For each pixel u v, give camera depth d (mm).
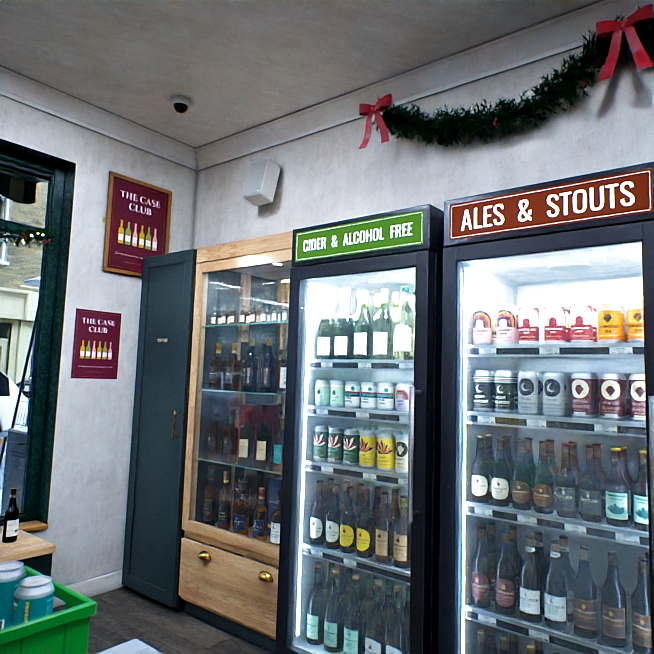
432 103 2898
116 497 3506
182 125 3605
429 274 2018
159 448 3354
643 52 2125
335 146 3285
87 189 3430
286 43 2682
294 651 2224
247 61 2847
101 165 3509
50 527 3181
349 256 2246
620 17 2322
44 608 1018
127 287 3620
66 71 2999
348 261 2242
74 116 3351
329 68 2886
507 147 2618
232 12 2466
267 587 2731
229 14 2481
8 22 2592
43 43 2749
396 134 3021
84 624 1026
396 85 2965
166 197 3872
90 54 2831
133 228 3661
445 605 1847
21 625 936
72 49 2792
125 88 3158
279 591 2297
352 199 3167
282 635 2265
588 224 1688
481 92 2730
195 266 3336
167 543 3218
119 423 3540
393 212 2135
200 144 3893
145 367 3526
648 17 2105
